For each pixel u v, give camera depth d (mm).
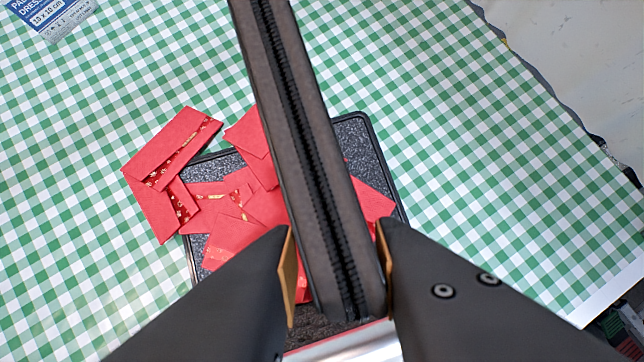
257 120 598
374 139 593
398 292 74
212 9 698
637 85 528
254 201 526
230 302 69
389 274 83
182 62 665
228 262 85
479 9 1796
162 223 547
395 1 709
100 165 609
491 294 65
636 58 504
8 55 664
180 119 619
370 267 78
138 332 64
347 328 358
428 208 596
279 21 96
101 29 682
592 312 558
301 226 81
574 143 632
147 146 585
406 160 619
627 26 495
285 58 92
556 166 620
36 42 672
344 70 665
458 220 592
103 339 535
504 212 596
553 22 581
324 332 370
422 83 660
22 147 615
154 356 57
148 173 555
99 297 551
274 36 93
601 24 526
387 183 579
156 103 642
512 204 600
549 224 592
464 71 668
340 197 82
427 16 701
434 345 55
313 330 389
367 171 582
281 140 86
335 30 689
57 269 562
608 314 1247
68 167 607
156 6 698
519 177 613
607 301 563
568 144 631
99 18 689
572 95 625
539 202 602
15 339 534
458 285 68
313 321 426
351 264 78
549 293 562
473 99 653
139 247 573
